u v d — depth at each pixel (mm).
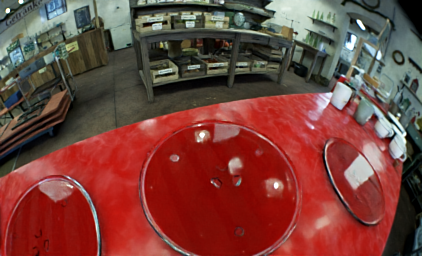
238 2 1585
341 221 181
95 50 2570
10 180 217
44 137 1426
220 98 1808
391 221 148
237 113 348
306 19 2043
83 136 1403
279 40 1597
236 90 1966
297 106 393
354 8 828
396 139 270
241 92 1938
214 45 2294
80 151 274
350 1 787
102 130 1450
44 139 1402
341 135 325
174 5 1437
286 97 422
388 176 230
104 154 269
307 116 364
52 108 1181
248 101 386
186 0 1294
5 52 1821
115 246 173
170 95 1839
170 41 2249
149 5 1191
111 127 1474
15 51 2068
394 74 819
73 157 264
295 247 169
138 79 2202
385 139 351
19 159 1203
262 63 1935
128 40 3863
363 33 1802
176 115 338
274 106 379
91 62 2731
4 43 1556
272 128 320
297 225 189
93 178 236
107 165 253
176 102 1734
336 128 344
